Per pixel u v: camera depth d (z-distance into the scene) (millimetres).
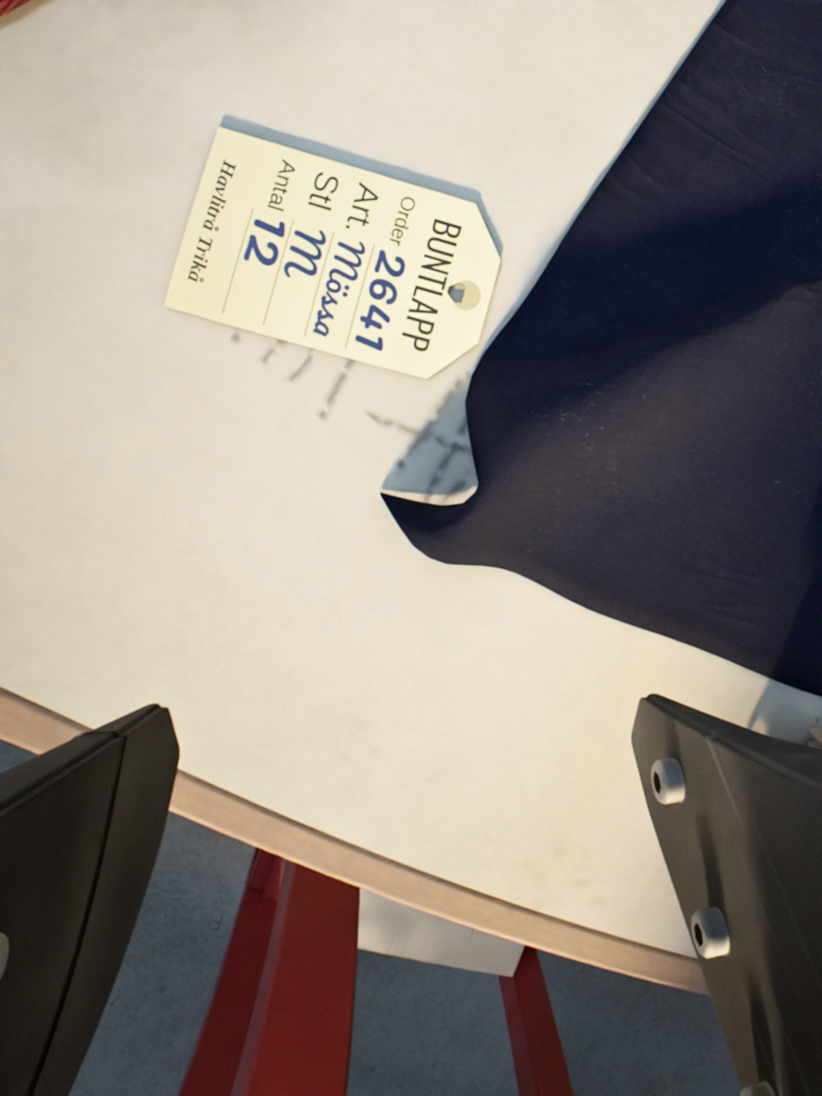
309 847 221
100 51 209
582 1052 1096
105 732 88
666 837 117
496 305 246
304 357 227
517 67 250
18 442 199
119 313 210
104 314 208
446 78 242
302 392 227
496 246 246
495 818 240
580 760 249
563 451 231
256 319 221
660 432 252
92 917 80
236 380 221
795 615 273
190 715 212
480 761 239
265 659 220
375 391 234
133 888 91
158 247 214
